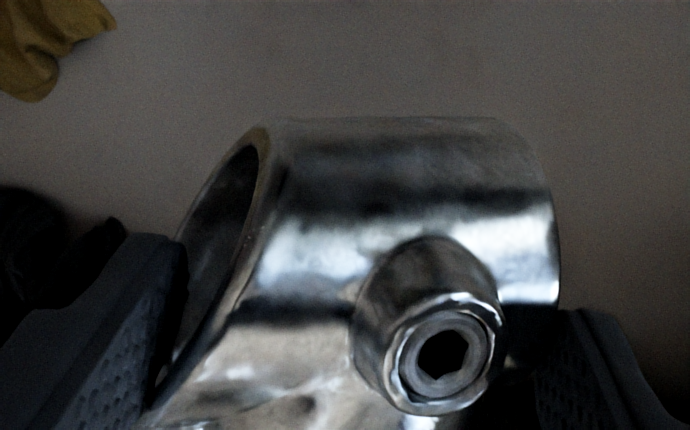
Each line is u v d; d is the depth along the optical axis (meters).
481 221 0.124
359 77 0.269
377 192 0.121
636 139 0.244
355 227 0.118
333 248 0.116
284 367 0.118
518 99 0.251
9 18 0.314
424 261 0.115
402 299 0.111
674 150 0.242
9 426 0.081
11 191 0.374
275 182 0.118
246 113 0.298
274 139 0.127
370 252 0.117
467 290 0.111
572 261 0.282
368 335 0.113
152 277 0.118
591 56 0.234
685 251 0.262
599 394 0.107
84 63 0.314
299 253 0.114
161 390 0.118
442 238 0.121
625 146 0.247
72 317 0.102
